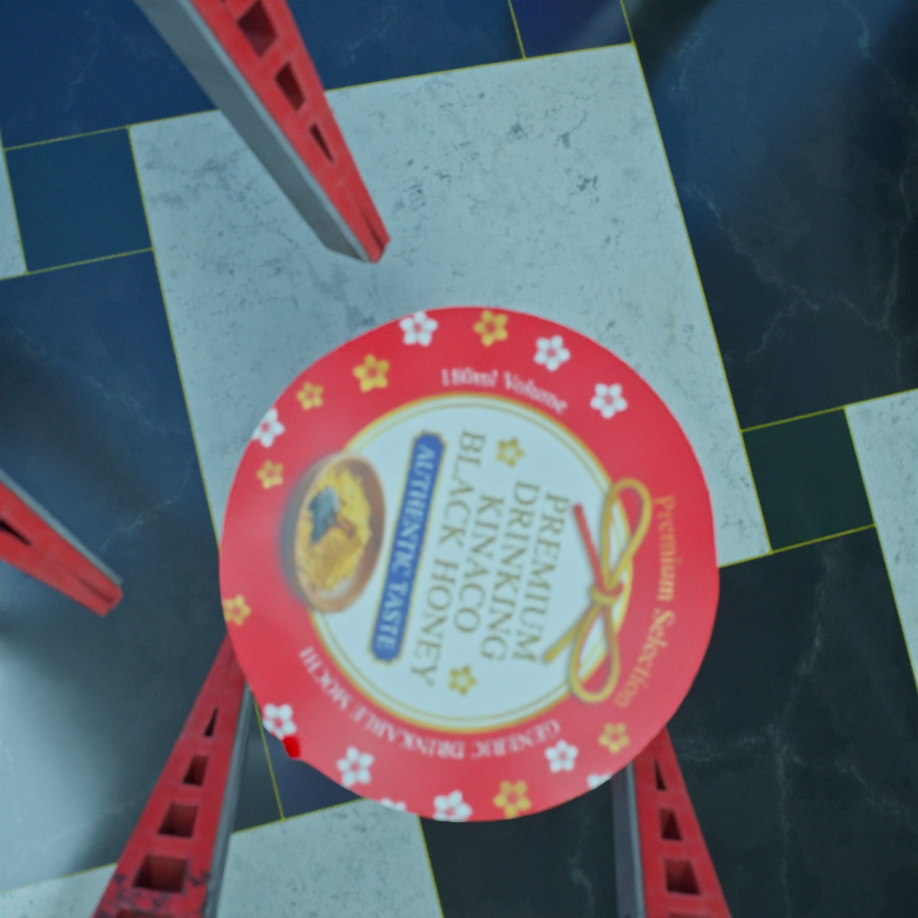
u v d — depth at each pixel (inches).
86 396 14.28
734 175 16.05
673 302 15.67
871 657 15.53
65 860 13.59
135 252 14.59
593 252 15.57
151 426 14.37
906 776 15.41
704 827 14.88
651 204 15.79
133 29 14.93
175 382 14.48
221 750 8.51
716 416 15.57
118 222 14.60
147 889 8.01
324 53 15.31
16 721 13.69
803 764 15.19
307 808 14.12
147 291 14.56
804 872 15.02
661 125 15.96
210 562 14.29
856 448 15.85
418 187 15.29
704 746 15.01
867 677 15.48
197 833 8.00
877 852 15.22
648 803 8.60
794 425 15.74
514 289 15.33
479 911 14.30
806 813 15.12
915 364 16.15
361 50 15.39
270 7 7.46
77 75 14.74
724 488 15.47
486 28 15.72
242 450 14.51
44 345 14.27
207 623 14.19
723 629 15.24
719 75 16.20
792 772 15.16
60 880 13.55
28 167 14.50
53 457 14.13
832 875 15.08
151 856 7.87
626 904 8.31
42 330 14.29
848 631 15.52
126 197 14.66
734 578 15.34
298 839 14.06
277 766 14.12
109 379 14.35
